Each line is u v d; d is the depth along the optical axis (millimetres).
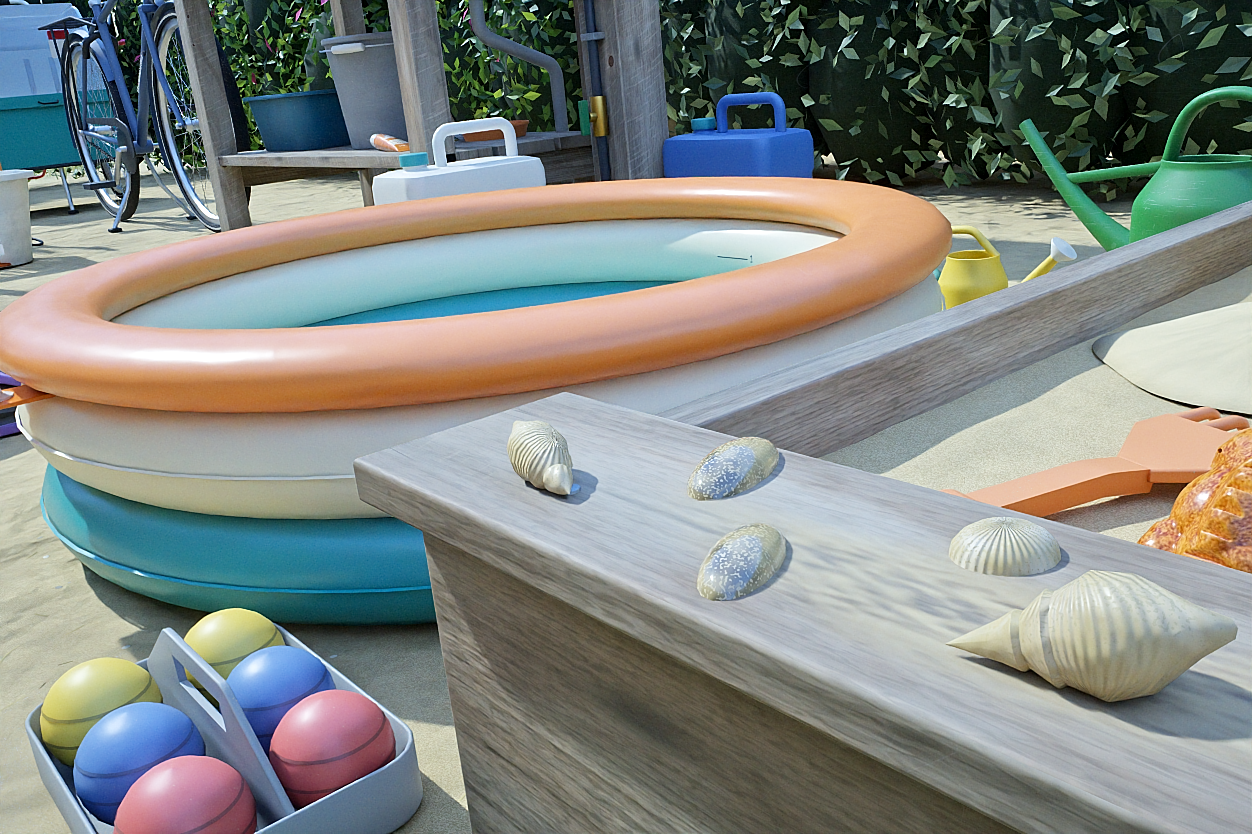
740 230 1482
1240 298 928
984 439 658
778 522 399
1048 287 811
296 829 576
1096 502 563
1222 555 431
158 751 615
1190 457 557
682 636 347
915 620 323
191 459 813
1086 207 1683
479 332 761
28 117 4713
